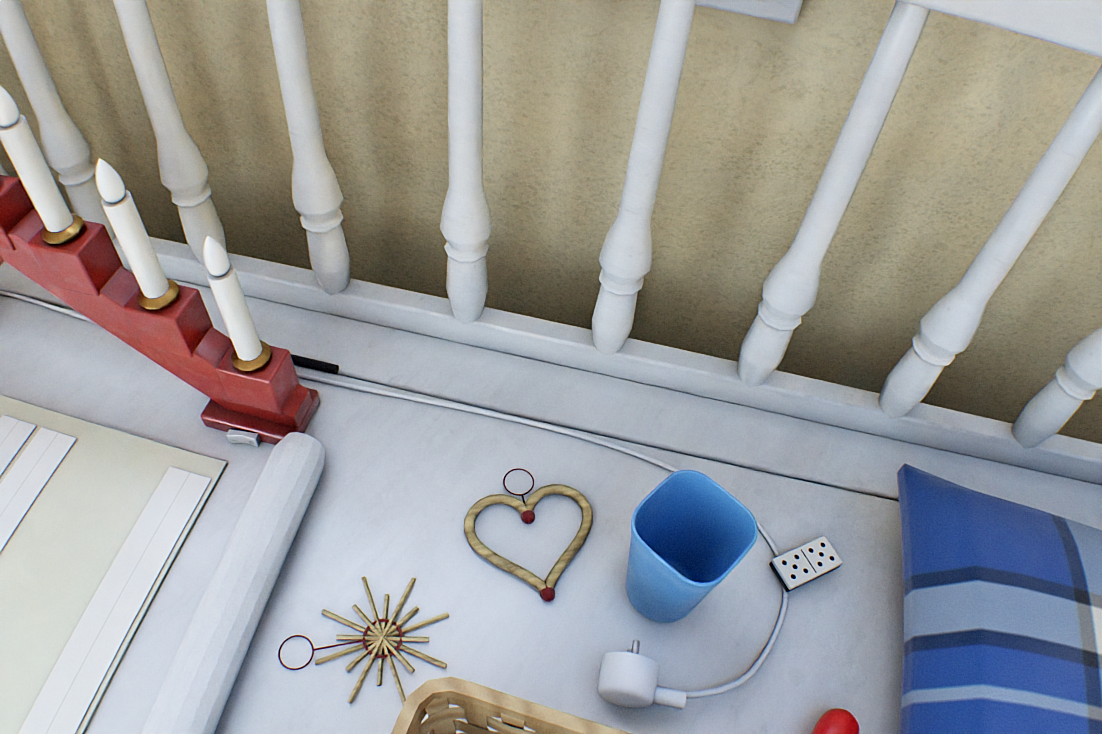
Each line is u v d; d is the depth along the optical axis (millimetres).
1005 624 372
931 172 545
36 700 391
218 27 590
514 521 506
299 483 477
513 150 626
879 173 558
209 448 525
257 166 705
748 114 549
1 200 414
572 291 741
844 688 442
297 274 612
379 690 425
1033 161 514
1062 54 448
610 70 548
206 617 407
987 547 408
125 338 486
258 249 801
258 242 792
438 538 493
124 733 391
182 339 466
